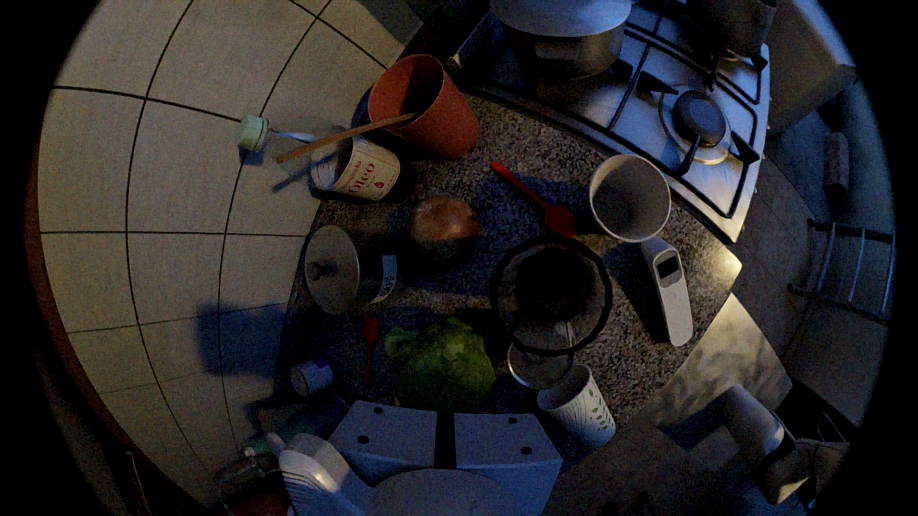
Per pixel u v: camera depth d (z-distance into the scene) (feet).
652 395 0.832
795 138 1.397
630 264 0.903
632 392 0.876
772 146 1.819
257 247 1.023
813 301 1.278
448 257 1.085
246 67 0.527
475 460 0.338
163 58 0.227
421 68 0.874
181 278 0.681
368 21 0.768
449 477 0.261
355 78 0.942
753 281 2.238
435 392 0.792
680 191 0.854
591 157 0.956
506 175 1.090
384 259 1.081
